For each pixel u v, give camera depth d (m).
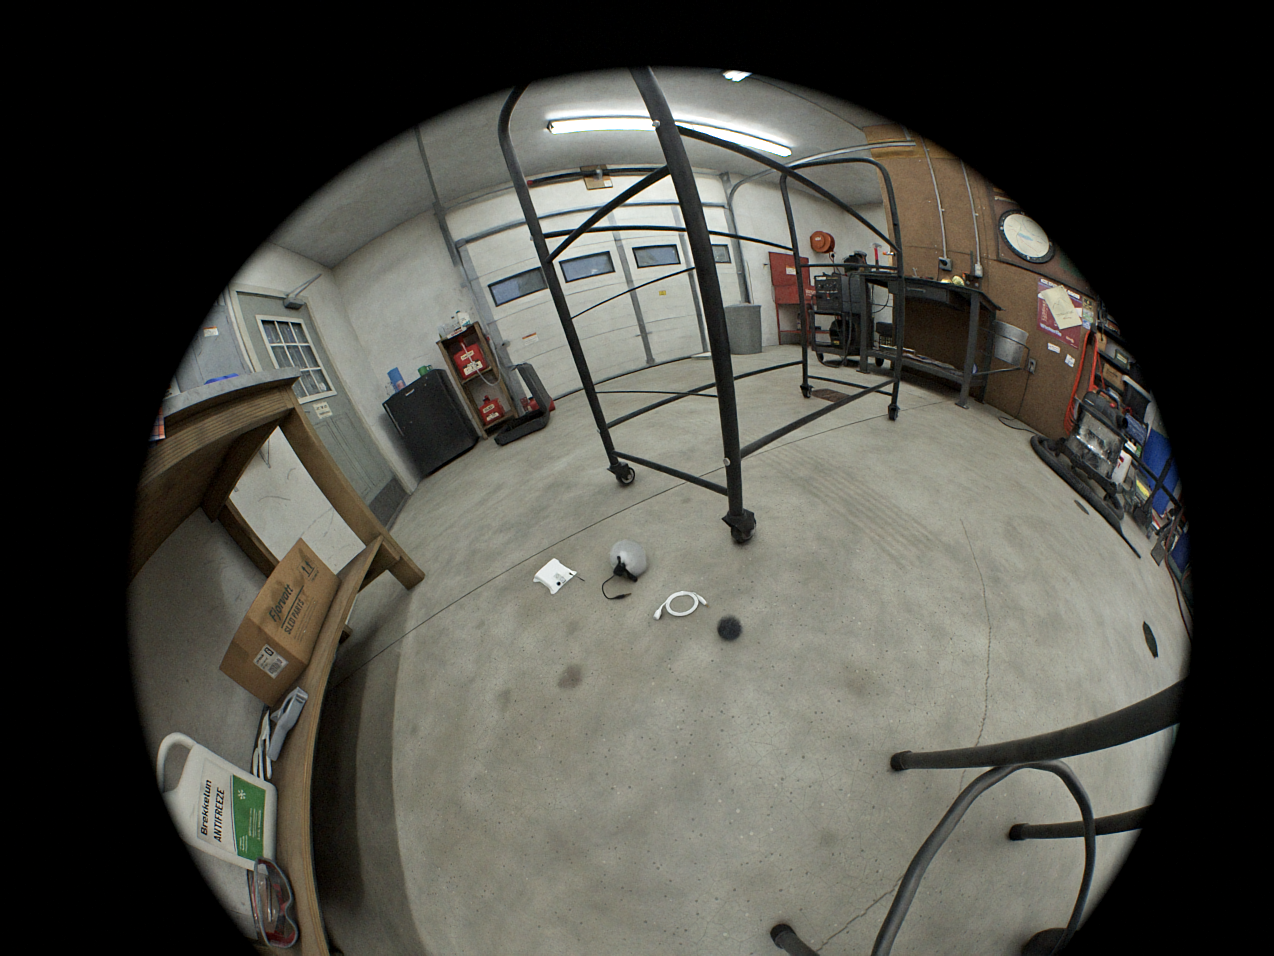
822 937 0.184
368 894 0.238
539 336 2.125
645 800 0.364
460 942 0.212
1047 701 0.228
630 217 1.430
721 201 1.420
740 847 0.297
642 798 0.366
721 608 0.545
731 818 0.325
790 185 1.151
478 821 0.367
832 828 0.280
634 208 1.348
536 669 0.547
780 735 0.382
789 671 0.439
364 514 0.646
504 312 1.797
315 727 0.278
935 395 1.231
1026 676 0.277
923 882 0.181
